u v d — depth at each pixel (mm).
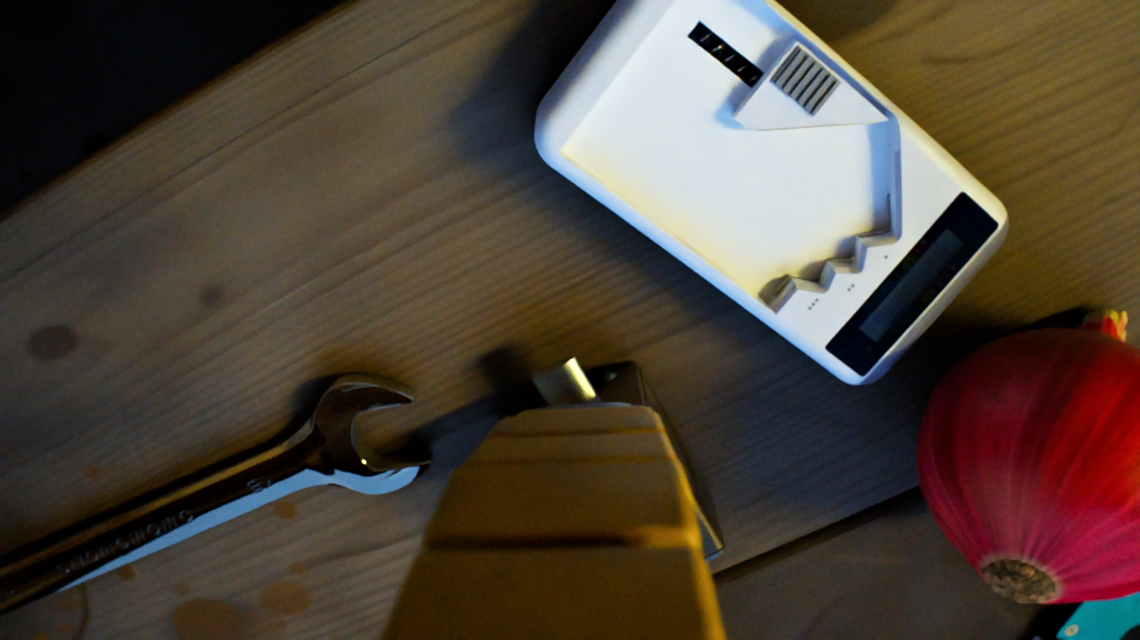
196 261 228
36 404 244
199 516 249
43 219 223
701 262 205
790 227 208
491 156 219
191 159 218
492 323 235
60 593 271
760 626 276
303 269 229
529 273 230
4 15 1012
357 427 245
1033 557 188
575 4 205
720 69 194
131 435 248
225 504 248
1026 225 226
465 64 210
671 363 240
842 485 256
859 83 191
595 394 226
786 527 262
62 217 223
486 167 220
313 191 221
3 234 224
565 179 221
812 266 212
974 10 205
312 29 207
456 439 249
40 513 259
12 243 225
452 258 229
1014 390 192
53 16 1015
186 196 221
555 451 70
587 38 208
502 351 238
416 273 230
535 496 57
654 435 76
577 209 224
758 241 209
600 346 238
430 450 250
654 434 76
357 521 259
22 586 258
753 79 197
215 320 234
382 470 243
